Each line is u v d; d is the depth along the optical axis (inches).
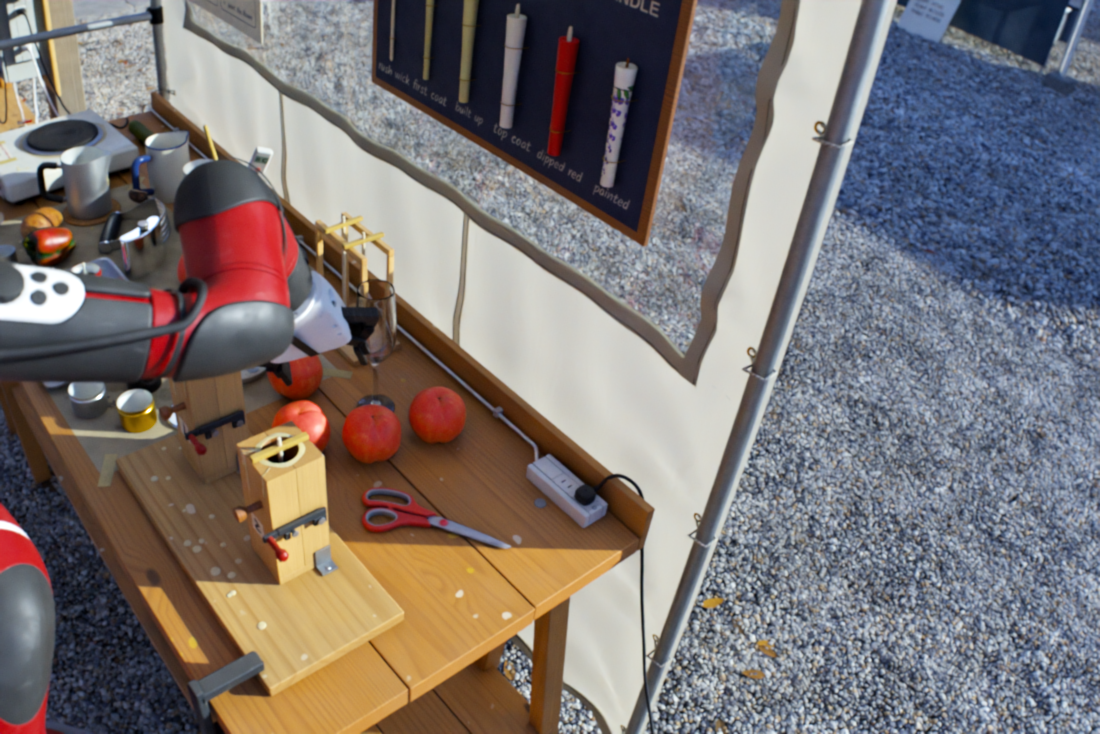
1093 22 345.18
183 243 29.66
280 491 38.52
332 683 39.07
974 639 84.13
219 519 44.70
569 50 41.69
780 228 38.27
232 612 40.47
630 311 48.67
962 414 112.52
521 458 51.86
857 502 97.48
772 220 38.52
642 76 40.01
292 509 39.70
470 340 61.37
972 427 110.60
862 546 92.49
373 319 39.33
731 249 41.57
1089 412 116.70
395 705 39.32
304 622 40.60
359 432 48.21
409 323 58.94
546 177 47.54
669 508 50.82
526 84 46.05
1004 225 159.11
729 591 85.73
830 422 107.89
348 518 46.79
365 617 41.26
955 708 77.17
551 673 55.91
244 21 68.63
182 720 68.57
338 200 68.73
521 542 46.92
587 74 42.54
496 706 60.58
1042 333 130.89
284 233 31.84
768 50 35.90
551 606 44.98
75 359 24.56
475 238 56.82
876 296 133.37
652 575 55.13
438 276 62.11
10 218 65.97
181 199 29.68
